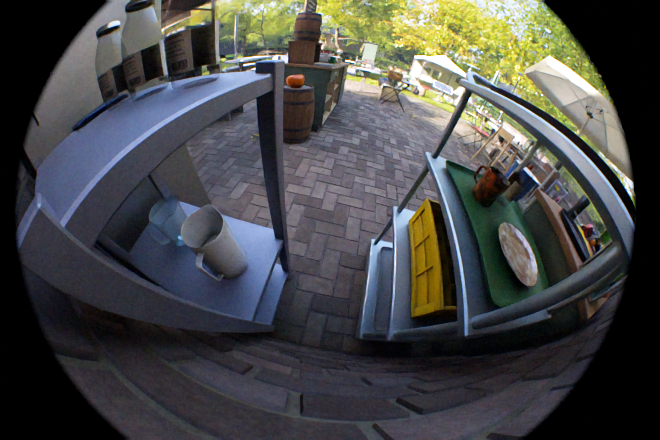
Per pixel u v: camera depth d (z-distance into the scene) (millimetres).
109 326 67
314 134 2099
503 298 218
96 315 57
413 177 1794
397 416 87
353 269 1078
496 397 60
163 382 54
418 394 146
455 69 6393
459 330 203
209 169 1496
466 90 315
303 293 945
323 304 916
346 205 1410
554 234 299
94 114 136
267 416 71
